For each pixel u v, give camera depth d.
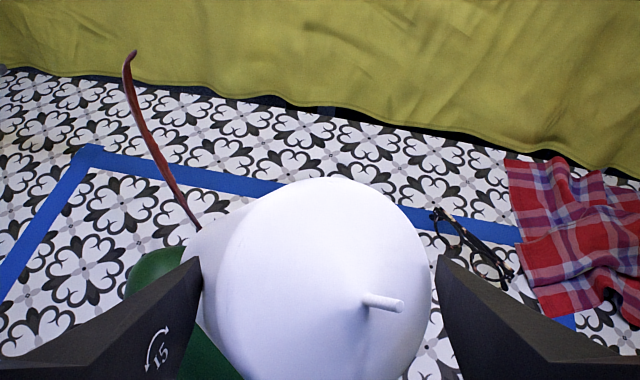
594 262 0.490
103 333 0.080
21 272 0.469
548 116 0.596
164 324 0.098
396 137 0.660
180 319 0.107
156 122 0.651
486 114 0.636
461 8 0.510
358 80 0.646
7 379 0.051
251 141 0.634
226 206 0.554
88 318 0.441
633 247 0.501
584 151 0.635
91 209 0.536
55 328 0.430
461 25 0.529
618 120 0.566
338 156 0.625
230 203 0.557
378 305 0.096
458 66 0.579
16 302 0.444
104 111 0.663
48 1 0.606
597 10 0.453
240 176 0.588
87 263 0.485
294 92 0.673
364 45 0.593
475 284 0.102
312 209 0.110
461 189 0.599
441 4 0.509
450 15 0.520
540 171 0.630
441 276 0.120
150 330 0.091
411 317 0.117
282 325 0.100
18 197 0.540
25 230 0.507
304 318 0.100
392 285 0.110
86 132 0.629
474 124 0.660
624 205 0.599
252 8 0.574
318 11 0.559
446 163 0.631
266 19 0.592
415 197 0.584
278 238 0.105
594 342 0.074
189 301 0.113
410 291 0.117
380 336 0.107
